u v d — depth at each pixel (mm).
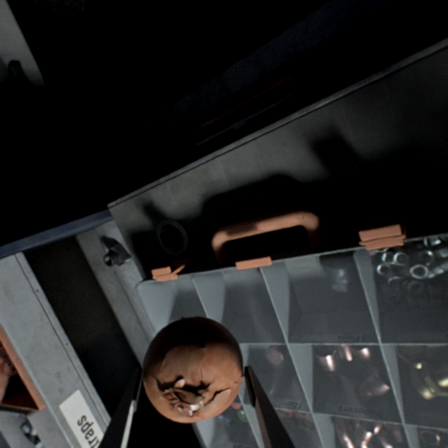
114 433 172
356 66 495
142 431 776
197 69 713
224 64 678
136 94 814
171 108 674
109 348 760
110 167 819
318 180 345
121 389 759
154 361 219
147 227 494
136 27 1273
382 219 327
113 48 1358
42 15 1483
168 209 461
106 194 865
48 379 411
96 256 768
